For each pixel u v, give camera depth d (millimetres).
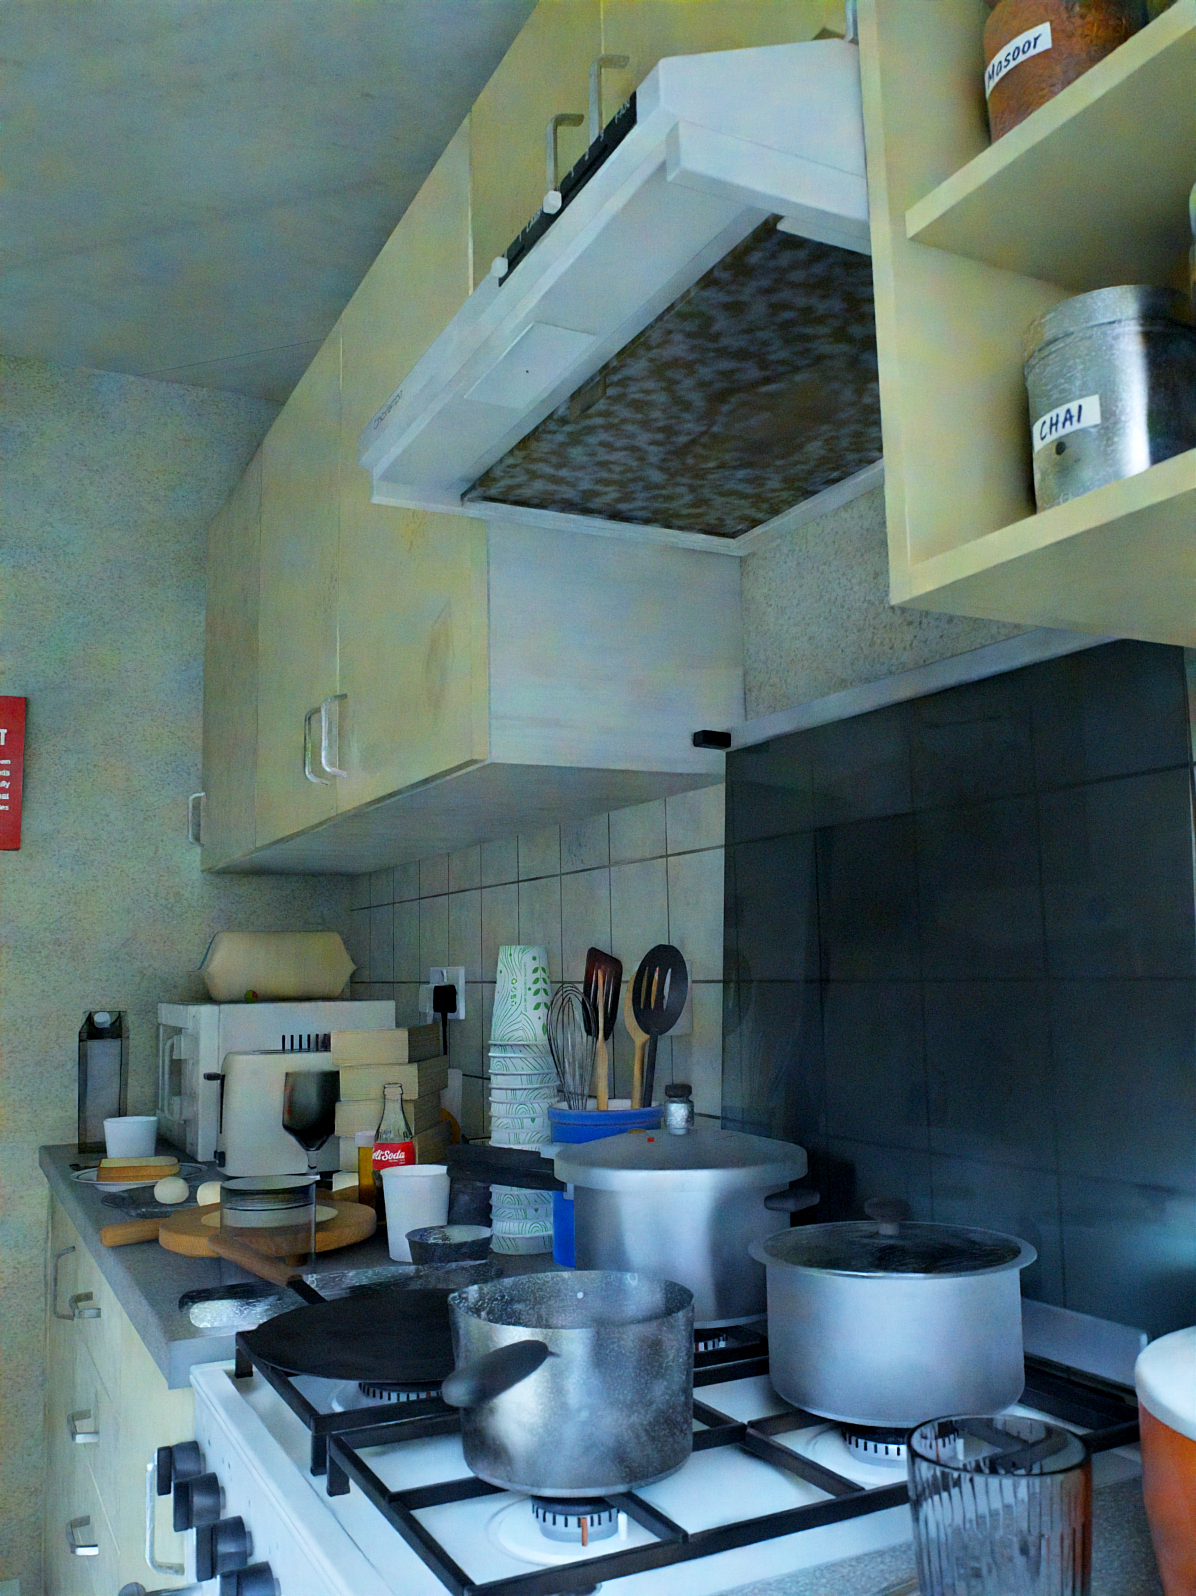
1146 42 623
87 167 1997
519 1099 1449
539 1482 717
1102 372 705
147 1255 1449
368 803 1609
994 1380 824
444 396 1085
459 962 2193
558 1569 639
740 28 898
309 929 2730
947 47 820
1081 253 797
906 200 785
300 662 1925
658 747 1389
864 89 802
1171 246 790
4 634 2532
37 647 2557
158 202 2097
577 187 836
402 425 1172
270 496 2157
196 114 1881
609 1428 720
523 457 1180
